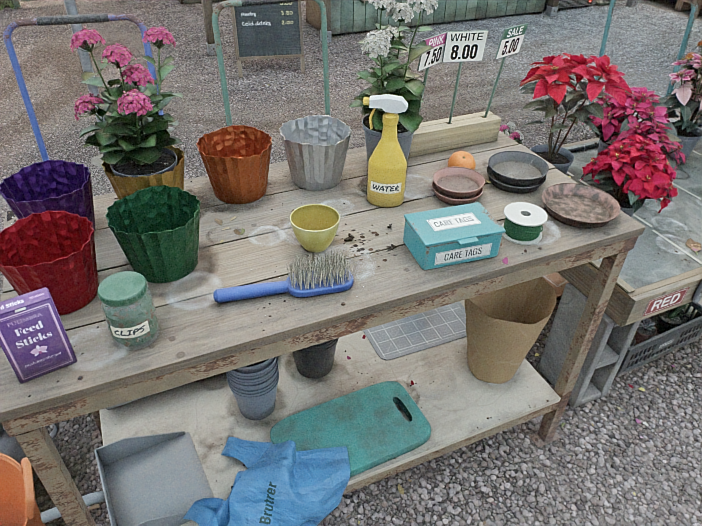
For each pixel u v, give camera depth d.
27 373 0.867
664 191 1.579
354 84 4.126
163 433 1.442
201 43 4.820
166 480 1.371
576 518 1.548
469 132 1.522
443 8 5.279
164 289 1.054
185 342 0.947
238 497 1.315
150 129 1.132
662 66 4.548
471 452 1.707
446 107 3.816
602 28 5.399
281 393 1.593
